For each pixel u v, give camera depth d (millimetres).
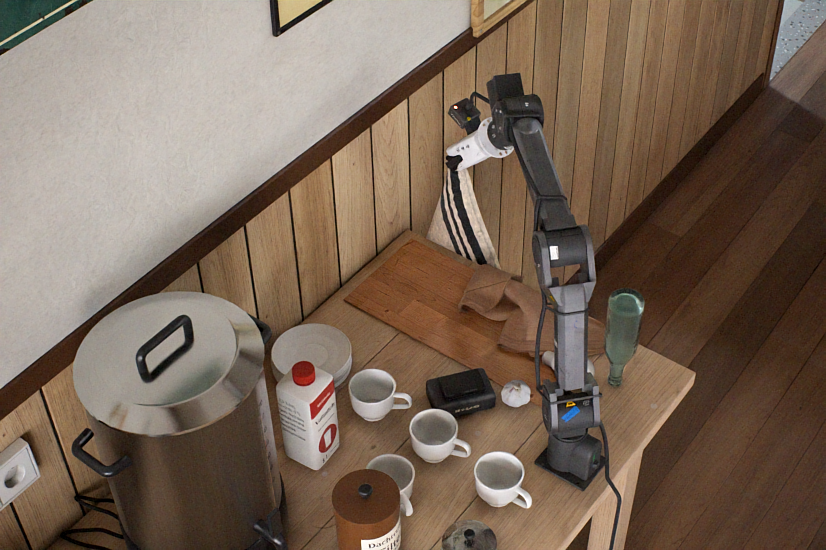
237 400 1641
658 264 3589
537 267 1895
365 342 2282
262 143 1992
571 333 1894
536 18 2601
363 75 2149
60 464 1905
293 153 2076
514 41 2559
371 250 2437
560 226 1879
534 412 2155
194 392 1632
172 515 1738
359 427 2136
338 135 2153
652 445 3104
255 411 1706
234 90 1874
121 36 1625
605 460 2041
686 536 2903
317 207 2210
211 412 1622
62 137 1615
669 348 3346
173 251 1919
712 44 3600
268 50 1901
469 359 2243
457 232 2415
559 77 2816
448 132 2492
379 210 2396
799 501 2966
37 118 1563
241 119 1920
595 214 3377
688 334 3382
